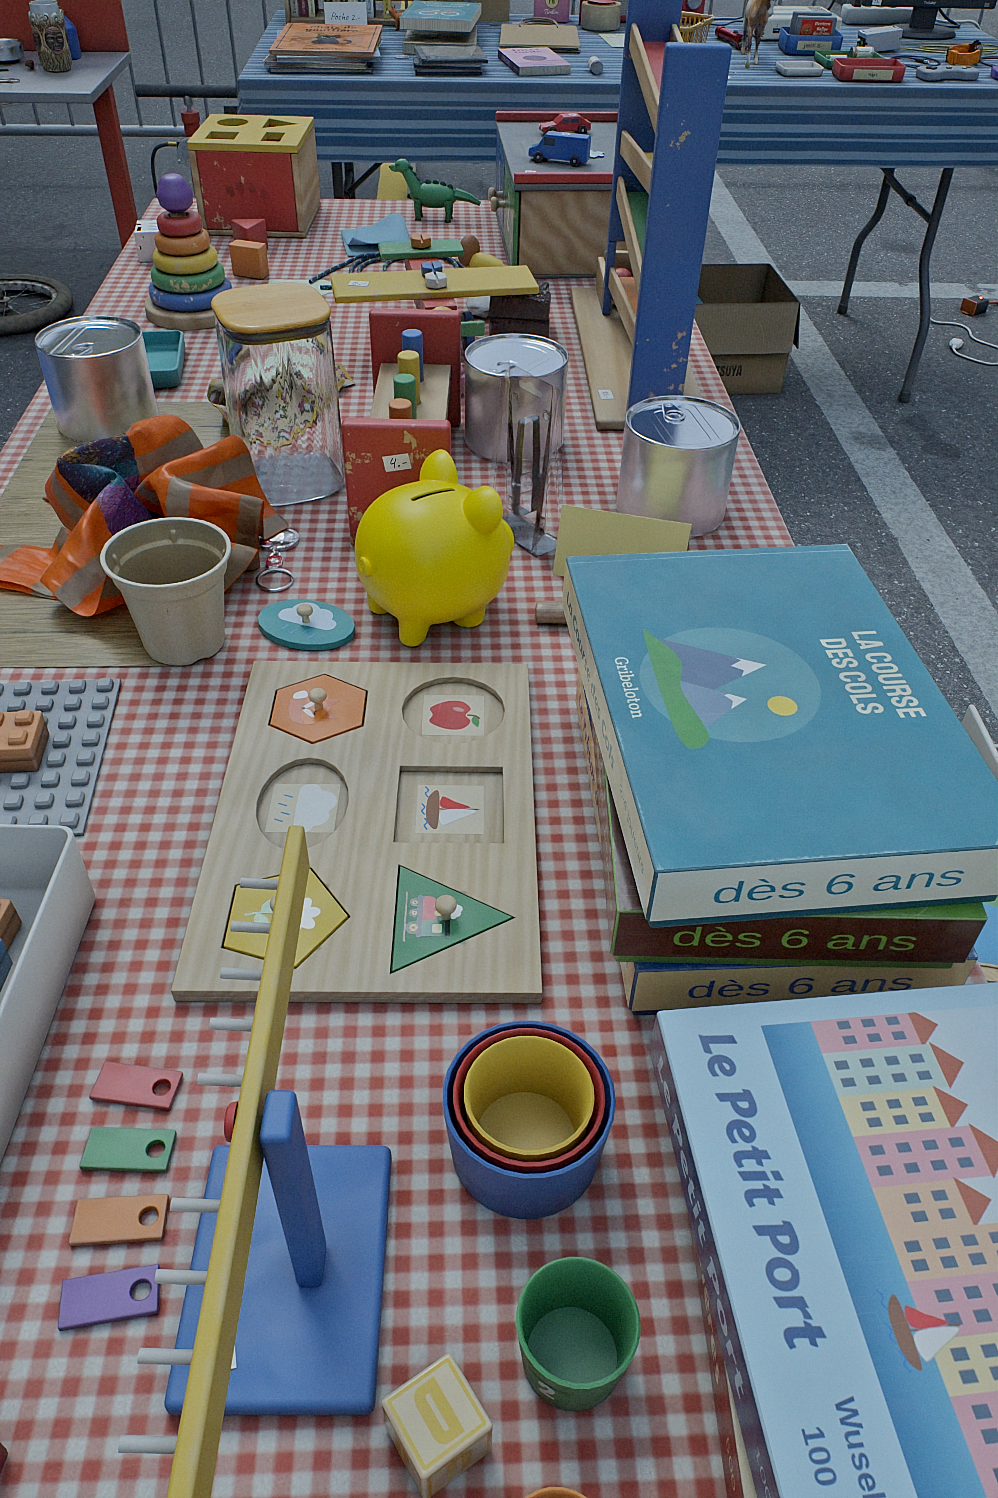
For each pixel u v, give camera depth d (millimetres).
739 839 530
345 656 863
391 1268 520
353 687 815
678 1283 517
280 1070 595
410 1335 499
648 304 1066
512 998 626
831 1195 461
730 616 665
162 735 791
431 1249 527
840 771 566
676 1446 468
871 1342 419
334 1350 481
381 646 873
